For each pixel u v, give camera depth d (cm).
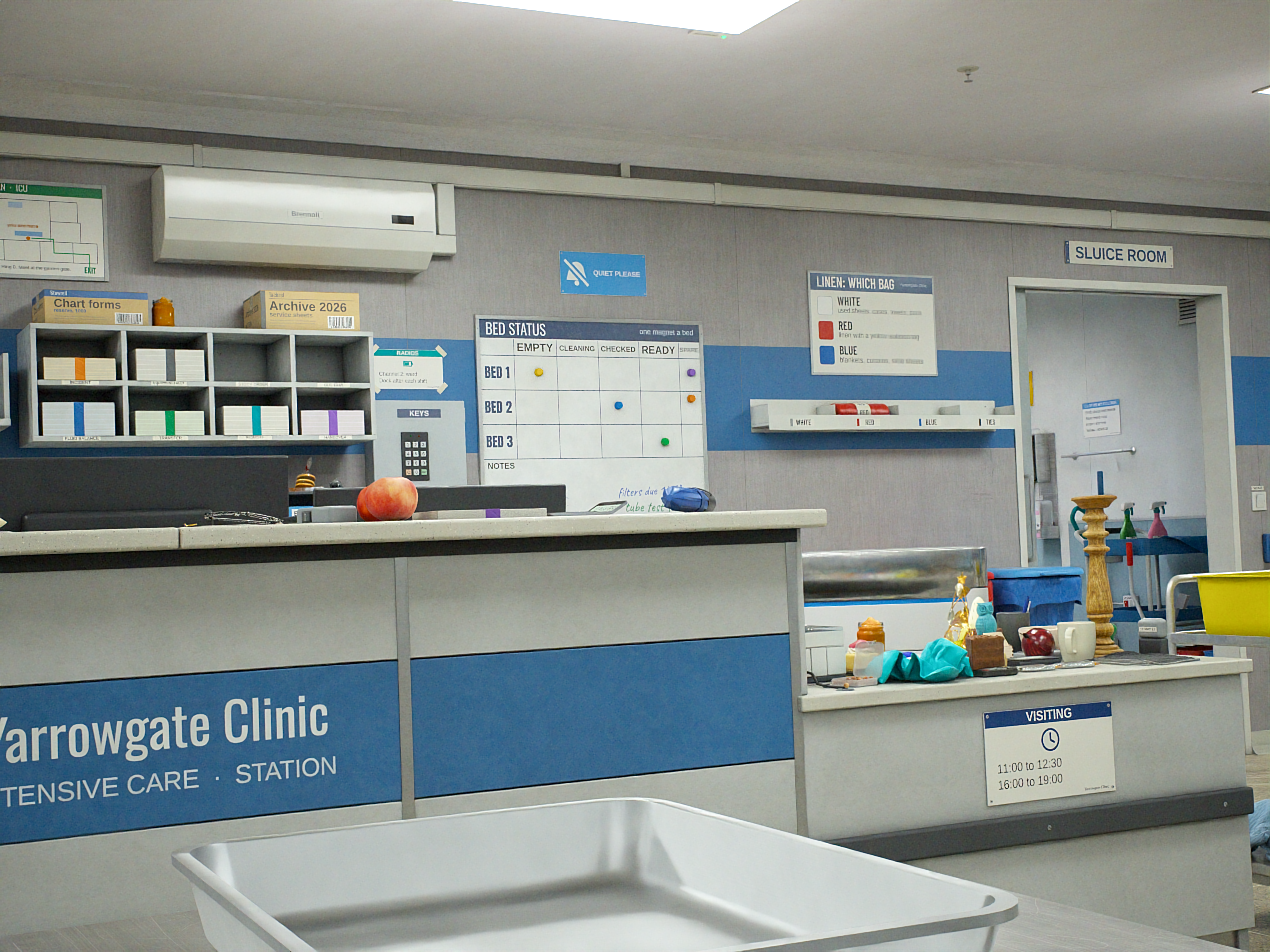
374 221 585.4
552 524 303.9
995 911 55.3
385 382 605.9
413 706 297.8
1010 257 736.5
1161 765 374.2
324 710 290.6
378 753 294.5
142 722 277.0
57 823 270.5
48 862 269.6
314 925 74.5
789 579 333.6
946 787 348.1
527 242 634.0
